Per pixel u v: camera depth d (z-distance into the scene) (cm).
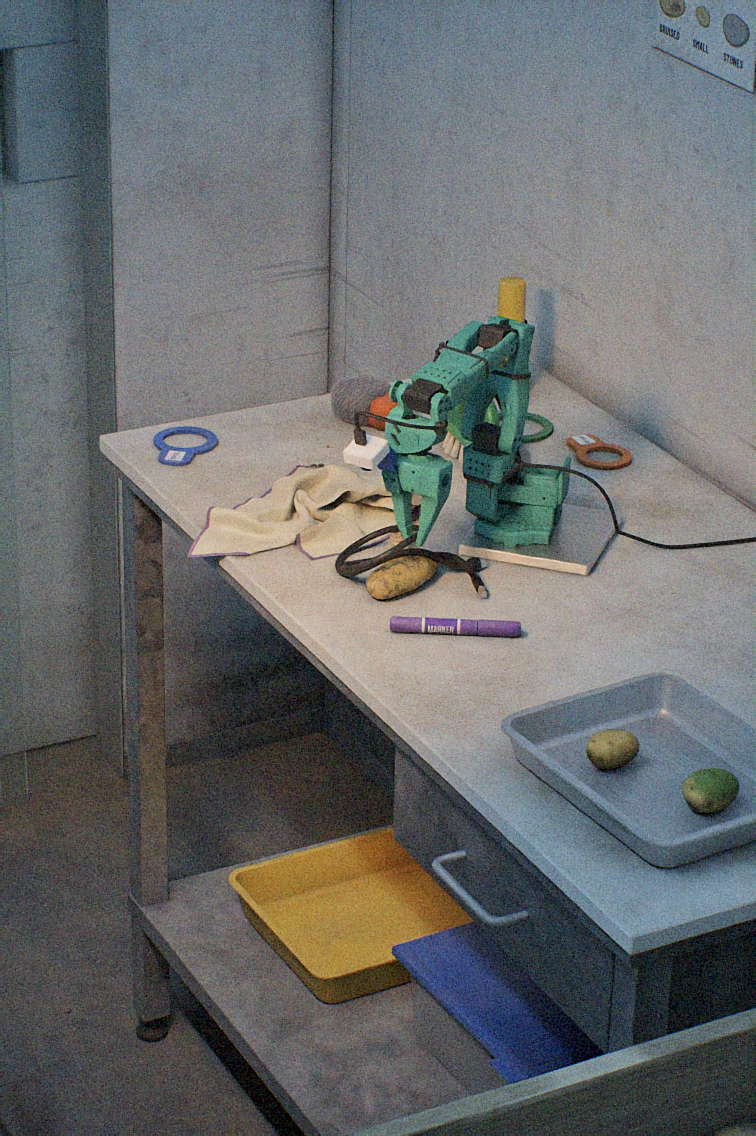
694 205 323.2
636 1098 215.9
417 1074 331.5
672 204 327.3
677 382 333.9
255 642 435.4
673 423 336.5
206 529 313.0
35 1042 372.1
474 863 271.7
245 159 399.1
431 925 359.6
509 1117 210.1
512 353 301.3
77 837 418.5
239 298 408.2
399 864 371.3
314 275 412.7
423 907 363.3
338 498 317.3
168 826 421.9
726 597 300.7
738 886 249.3
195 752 438.3
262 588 300.5
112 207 392.3
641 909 245.6
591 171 342.1
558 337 357.2
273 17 391.8
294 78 397.4
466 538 309.6
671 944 245.3
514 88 354.9
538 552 306.8
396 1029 339.6
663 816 259.2
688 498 323.4
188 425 339.4
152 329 403.5
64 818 423.1
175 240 399.2
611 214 339.9
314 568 305.0
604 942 247.4
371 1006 343.8
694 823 258.2
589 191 343.4
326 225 410.1
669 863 250.7
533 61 349.4
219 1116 358.6
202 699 435.2
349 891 366.4
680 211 326.1
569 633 292.5
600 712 273.5
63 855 413.9
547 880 254.9
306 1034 338.2
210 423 340.1
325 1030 339.1
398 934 357.6
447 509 319.3
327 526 309.7
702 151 319.5
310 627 292.5
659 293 333.6
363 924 359.5
